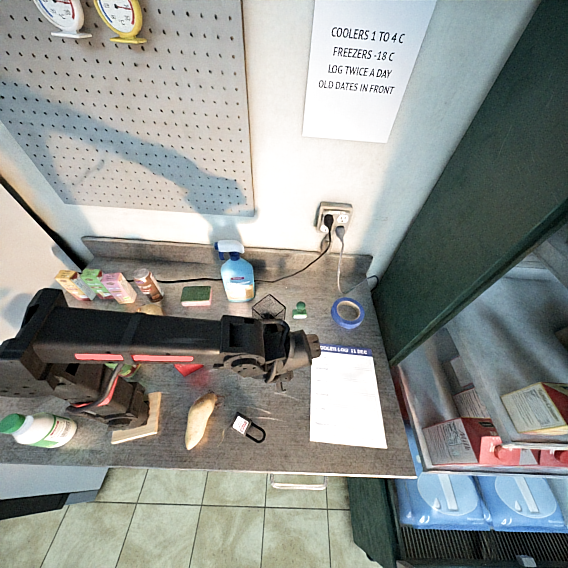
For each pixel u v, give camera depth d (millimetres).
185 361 308
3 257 658
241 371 334
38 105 528
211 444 548
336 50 459
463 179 518
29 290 731
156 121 546
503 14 422
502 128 430
